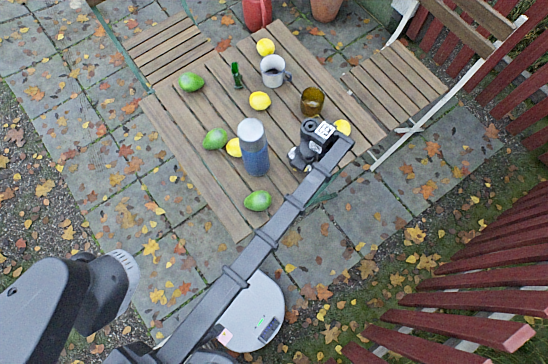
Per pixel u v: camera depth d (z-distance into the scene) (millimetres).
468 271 1367
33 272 350
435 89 1509
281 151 1134
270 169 1114
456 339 898
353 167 1889
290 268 1718
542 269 879
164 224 1800
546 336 1497
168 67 1567
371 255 1734
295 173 1108
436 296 1269
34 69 2118
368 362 1137
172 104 1196
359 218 1797
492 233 1509
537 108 1670
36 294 343
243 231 1050
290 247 1753
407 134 1691
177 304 1672
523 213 1451
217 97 1202
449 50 1894
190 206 1829
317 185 698
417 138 1938
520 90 1684
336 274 1708
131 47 1601
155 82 1544
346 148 726
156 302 1672
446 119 1975
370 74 1542
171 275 1716
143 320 1650
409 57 1563
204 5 2265
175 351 598
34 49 2168
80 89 2071
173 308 1666
